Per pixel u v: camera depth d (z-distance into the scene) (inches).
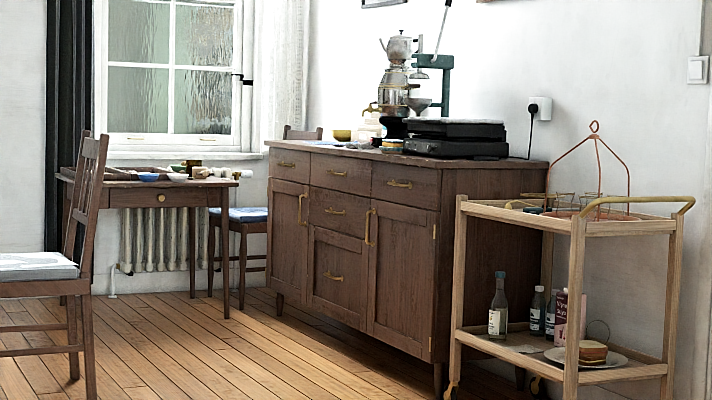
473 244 146.02
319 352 172.91
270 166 197.80
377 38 197.22
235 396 145.55
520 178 148.48
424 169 145.55
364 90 202.36
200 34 225.07
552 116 148.98
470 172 144.66
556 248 148.49
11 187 206.74
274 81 229.18
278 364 164.07
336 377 157.42
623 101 135.43
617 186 136.67
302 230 185.09
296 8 224.36
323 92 219.56
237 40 227.86
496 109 161.69
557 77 147.84
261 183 230.13
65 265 137.97
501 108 160.46
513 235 148.88
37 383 148.85
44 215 210.09
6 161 205.85
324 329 190.68
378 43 196.88
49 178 205.40
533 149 153.16
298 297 186.35
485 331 143.37
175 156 218.89
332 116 215.67
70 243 149.10
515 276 149.72
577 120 143.94
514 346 135.96
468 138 148.15
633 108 133.74
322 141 199.18
